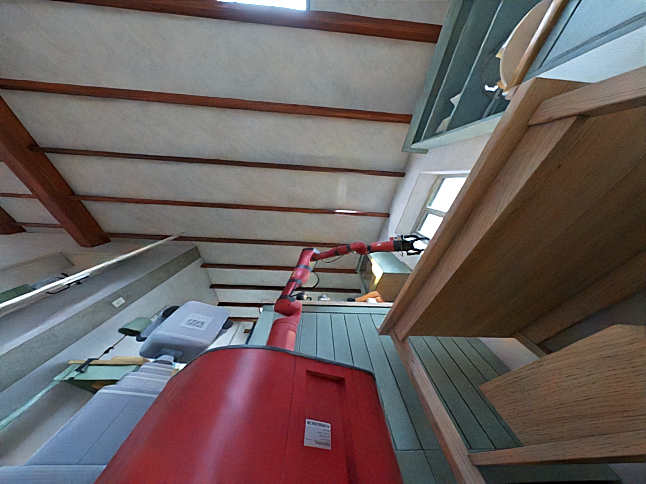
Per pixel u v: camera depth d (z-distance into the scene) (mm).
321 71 1512
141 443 224
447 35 1132
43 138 1780
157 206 2235
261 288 3101
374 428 298
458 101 1014
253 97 1610
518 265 506
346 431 280
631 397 249
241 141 1819
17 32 1359
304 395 280
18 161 1705
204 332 1283
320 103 1641
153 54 1440
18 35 1368
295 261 2835
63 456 657
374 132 1785
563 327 614
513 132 309
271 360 300
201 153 1880
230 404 234
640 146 325
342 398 323
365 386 359
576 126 255
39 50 1417
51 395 1220
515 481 497
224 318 1490
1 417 1022
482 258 488
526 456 289
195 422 217
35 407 1150
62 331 1246
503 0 799
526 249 470
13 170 1745
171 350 1167
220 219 2358
